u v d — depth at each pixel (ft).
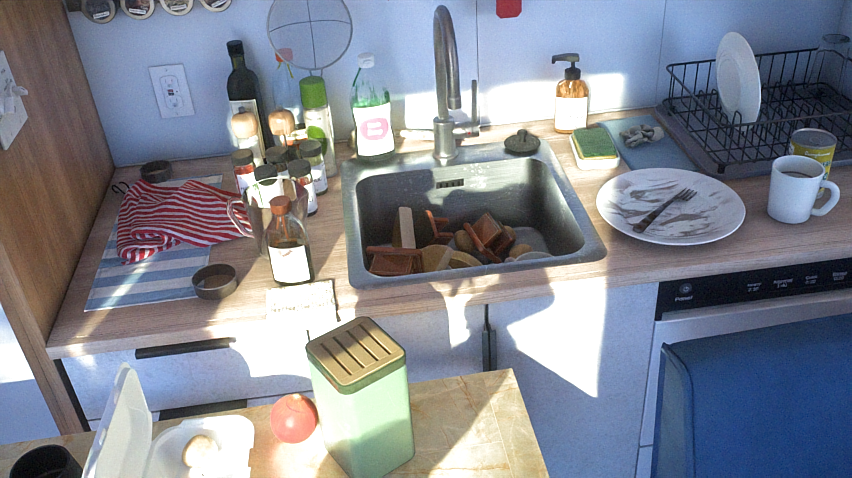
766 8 5.730
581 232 4.743
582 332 4.647
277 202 4.227
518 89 5.839
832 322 3.815
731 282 4.577
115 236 5.012
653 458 4.120
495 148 5.644
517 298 4.386
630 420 5.118
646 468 5.403
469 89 5.791
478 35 5.575
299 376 4.564
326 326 4.260
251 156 5.078
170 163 5.773
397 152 5.699
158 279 4.611
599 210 4.785
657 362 4.859
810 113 5.780
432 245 5.079
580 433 5.127
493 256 5.384
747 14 5.737
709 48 5.847
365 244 5.514
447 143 5.491
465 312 4.455
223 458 3.995
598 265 4.470
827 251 4.476
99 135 5.513
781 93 5.559
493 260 5.398
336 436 3.742
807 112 5.621
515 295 4.373
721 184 4.945
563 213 5.101
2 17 4.174
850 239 4.527
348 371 3.503
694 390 3.583
